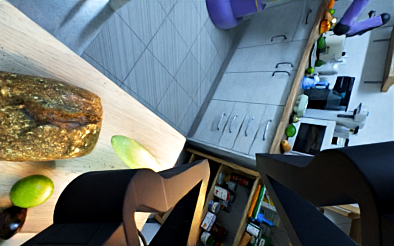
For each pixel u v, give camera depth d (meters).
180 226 0.070
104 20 0.589
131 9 1.075
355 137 1.374
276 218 1.298
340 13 1.684
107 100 0.384
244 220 1.204
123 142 0.344
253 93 1.456
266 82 1.440
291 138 1.254
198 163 0.088
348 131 1.338
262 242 1.235
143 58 1.204
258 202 1.218
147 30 1.185
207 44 1.703
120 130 0.422
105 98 0.380
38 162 0.312
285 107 1.206
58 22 0.499
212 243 1.333
